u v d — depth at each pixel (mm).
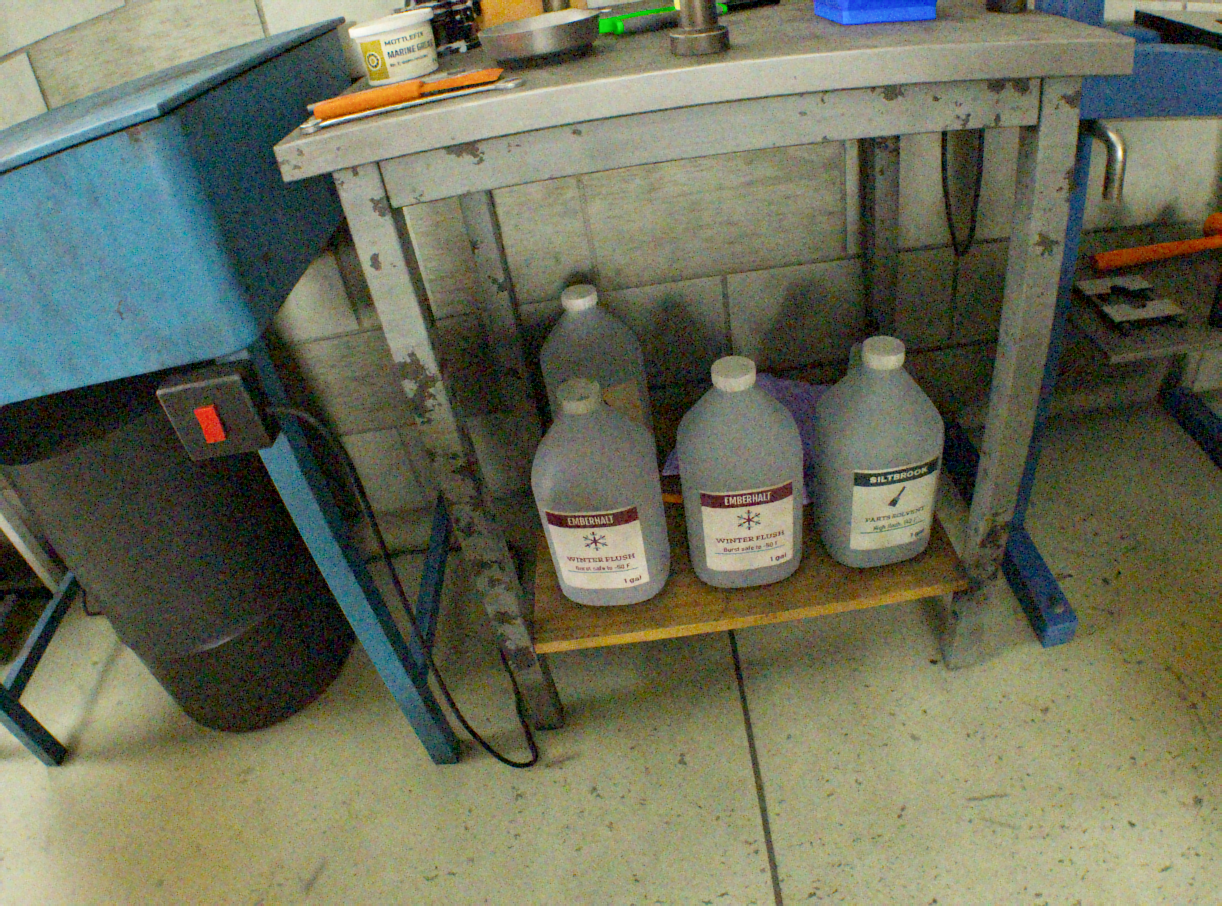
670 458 1191
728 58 539
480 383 1350
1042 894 753
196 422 642
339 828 969
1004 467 810
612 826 933
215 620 987
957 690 1007
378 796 1007
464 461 775
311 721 1126
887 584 939
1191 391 1355
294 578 1085
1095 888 740
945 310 1296
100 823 989
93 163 518
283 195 718
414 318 678
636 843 909
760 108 584
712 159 1131
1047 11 752
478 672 1171
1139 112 736
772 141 600
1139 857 753
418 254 1203
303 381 1331
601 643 954
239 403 633
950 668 1030
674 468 1170
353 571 806
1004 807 853
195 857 940
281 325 1263
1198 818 768
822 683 1061
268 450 703
